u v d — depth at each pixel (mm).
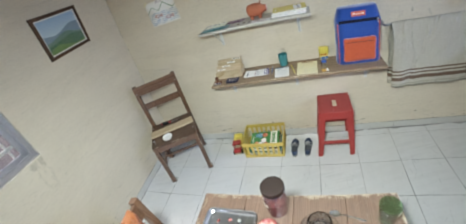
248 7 1591
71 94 1566
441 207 1324
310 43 1756
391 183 1571
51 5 1434
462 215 1254
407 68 1564
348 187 1664
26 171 1224
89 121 1700
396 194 790
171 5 1817
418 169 1584
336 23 1474
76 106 1599
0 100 1133
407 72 1583
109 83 1924
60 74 1489
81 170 1584
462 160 1525
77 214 1499
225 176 2114
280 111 2202
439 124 1848
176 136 2035
